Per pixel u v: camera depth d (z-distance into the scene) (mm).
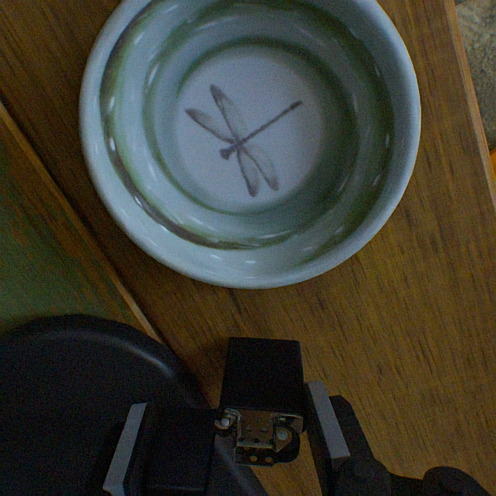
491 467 202
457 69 131
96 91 119
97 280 172
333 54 122
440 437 196
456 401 187
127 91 126
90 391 175
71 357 168
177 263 139
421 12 126
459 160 143
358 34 113
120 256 166
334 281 165
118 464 117
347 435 123
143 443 128
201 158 139
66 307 178
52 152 150
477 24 597
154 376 170
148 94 130
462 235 154
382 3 125
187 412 141
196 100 131
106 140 128
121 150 133
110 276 171
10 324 184
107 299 175
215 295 171
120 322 175
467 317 168
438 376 182
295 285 167
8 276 173
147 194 140
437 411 190
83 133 123
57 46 135
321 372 184
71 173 153
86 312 179
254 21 120
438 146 141
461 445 198
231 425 141
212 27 121
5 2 131
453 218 152
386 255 159
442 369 180
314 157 137
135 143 135
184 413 141
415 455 202
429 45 129
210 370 188
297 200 142
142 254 165
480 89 631
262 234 147
